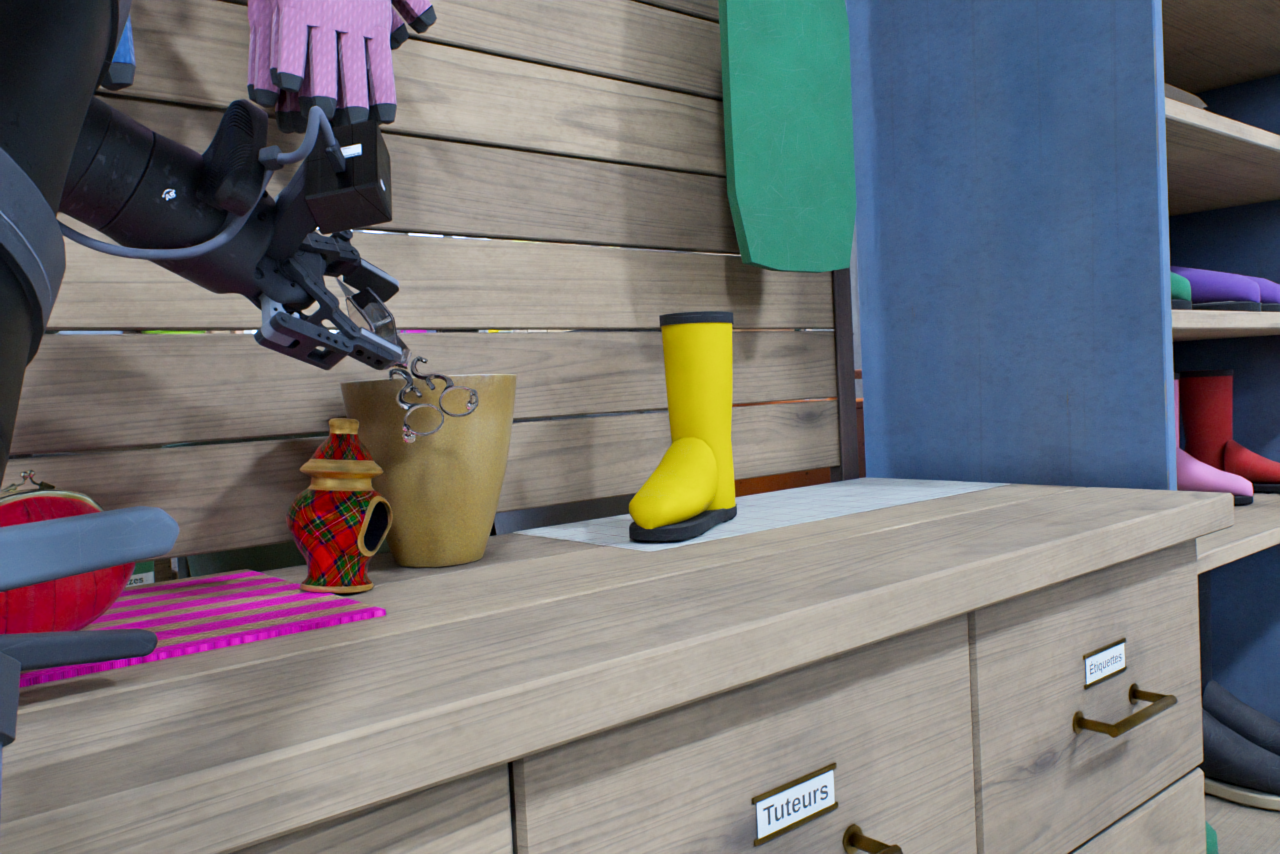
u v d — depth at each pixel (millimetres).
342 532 737
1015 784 849
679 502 920
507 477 1059
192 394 858
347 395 845
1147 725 1009
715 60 1258
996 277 1295
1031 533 880
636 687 546
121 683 540
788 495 1252
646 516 915
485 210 1044
